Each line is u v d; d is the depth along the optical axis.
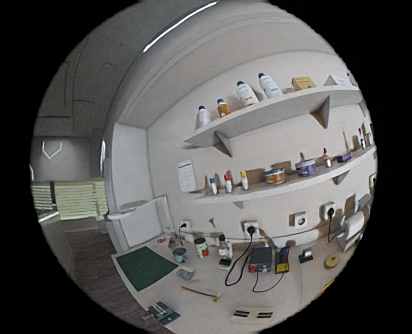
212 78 0.606
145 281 0.251
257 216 0.462
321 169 0.225
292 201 0.368
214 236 0.598
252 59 0.422
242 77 0.488
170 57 0.375
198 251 0.493
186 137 0.456
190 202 0.706
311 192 0.311
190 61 0.435
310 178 0.202
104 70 0.947
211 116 0.615
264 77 0.300
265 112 0.316
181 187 0.742
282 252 0.258
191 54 0.384
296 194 0.359
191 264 0.426
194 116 0.689
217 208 0.592
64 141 1.580
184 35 0.278
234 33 0.239
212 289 0.230
